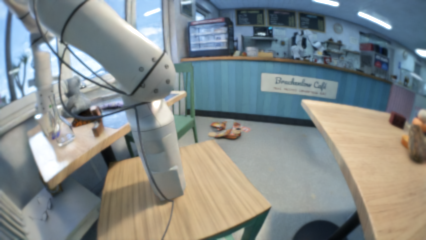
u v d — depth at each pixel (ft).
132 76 0.615
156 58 0.663
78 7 0.324
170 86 0.765
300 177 3.453
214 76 6.675
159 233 0.778
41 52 0.700
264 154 4.587
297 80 5.457
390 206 0.262
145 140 0.832
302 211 2.498
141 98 0.706
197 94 7.330
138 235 0.740
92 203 1.357
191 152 1.653
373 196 0.375
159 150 0.880
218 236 0.843
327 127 1.090
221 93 6.906
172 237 0.759
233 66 6.200
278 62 5.483
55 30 0.329
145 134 0.815
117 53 0.533
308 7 7.813
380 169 0.499
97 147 1.017
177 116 3.952
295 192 3.033
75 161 0.805
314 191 2.913
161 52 0.687
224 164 1.443
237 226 0.862
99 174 3.184
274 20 10.191
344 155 0.721
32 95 1.527
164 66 0.703
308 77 5.257
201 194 1.112
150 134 0.820
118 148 3.890
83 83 2.595
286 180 3.451
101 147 1.058
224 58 6.071
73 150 0.908
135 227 0.796
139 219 0.864
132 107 0.742
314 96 5.462
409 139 0.442
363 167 0.574
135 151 4.592
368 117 1.210
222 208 0.978
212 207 0.991
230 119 7.239
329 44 9.211
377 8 3.042
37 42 0.629
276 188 3.264
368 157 0.633
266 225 2.390
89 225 1.208
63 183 1.534
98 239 0.629
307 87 5.405
